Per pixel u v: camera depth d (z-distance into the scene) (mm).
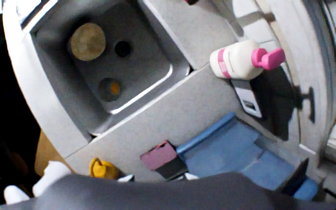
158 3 302
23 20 276
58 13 342
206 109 317
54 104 306
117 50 513
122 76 519
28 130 1209
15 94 1181
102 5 468
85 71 513
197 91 314
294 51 156
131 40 513
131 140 316
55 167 460
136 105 419
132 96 523
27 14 286
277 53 128
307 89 152
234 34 310
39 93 303
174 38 320
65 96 347
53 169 443
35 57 298
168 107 314
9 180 1245
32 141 1217
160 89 412
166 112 315
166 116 315
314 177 117
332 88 89
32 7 286
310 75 135
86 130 344
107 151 316
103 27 507
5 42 1136
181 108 315
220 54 252
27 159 1228
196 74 312
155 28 415
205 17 306
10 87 1173
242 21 254
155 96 371
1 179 756
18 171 1230
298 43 139
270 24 192
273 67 128
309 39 98
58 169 457
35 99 304
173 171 324
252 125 324
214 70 298
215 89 315
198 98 315
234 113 293
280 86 238
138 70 519
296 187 73
